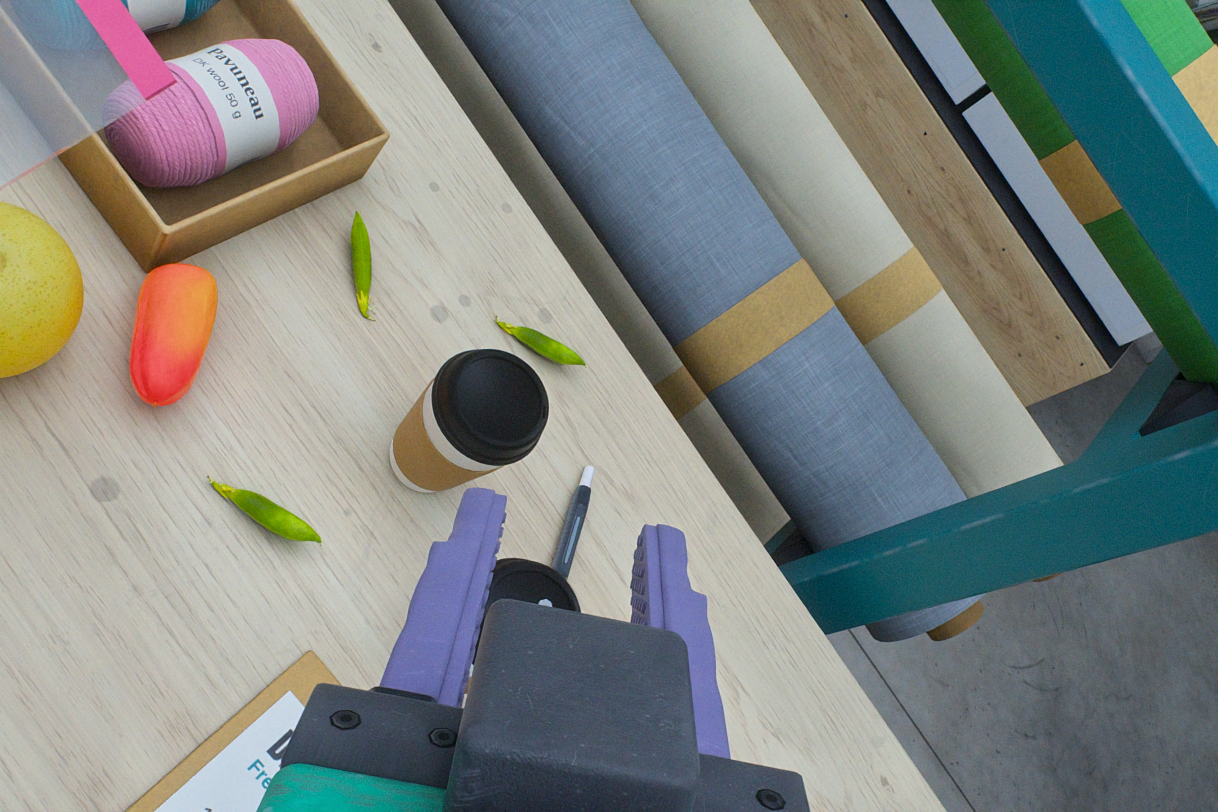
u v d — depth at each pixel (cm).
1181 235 54.2
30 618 51.5
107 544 54.4
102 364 57.3
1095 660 238.2
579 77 89.5
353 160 65.5
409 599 61.9
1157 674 248.5
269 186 60.6
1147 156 53.5
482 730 13.6
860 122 240.4
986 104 225.4
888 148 239.0
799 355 90.2
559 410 72.1
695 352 93.2
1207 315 55.2
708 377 93.7
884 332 103.7
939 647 213.6
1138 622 251.5
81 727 51.1
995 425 103.7
